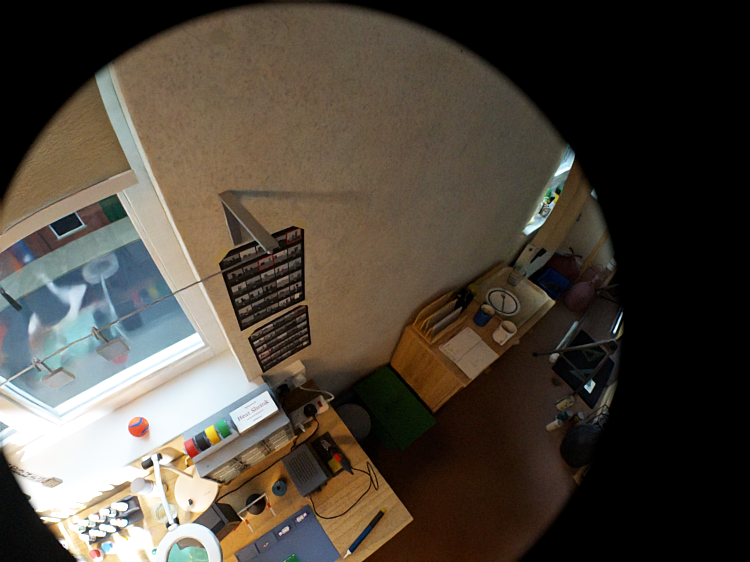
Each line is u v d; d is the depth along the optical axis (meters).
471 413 1.838
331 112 0.447
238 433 0.815
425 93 0.512
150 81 0.289
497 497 1.524
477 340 1.360
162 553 0.568
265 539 0.893
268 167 0.461
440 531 1.455
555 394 1.859
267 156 0.446
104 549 0.829
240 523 0.926
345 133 0.491
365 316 1.112
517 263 1.852
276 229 0.565
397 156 0.601
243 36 0.303
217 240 0.507
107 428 0.876
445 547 1.403
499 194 1.027
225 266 0.558
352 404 1.591
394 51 0.414
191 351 0.953
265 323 0.770
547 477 1.546
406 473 1.654
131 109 0.300
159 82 0.296
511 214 1.256
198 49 0.290
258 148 0.428
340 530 0.902
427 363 1.440
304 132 0.449
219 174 0.425
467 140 0.688
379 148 0.558
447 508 1.522
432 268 1.152
